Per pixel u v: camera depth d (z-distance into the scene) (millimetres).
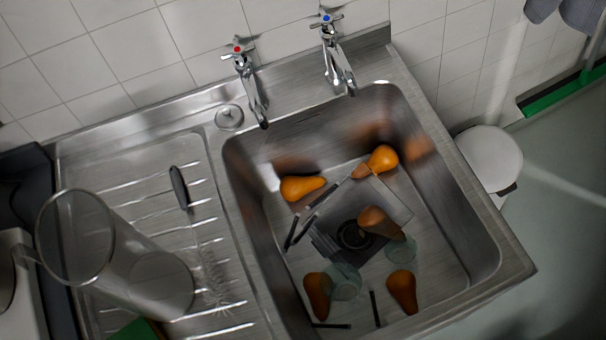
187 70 888
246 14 872
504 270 723
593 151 1830
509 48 1420
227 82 942
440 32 1195
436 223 1059
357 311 897
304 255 995
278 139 997
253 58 955
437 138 924
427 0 1090
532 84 1688
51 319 552
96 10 698
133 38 775
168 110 910
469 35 1267
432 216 1072
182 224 773
